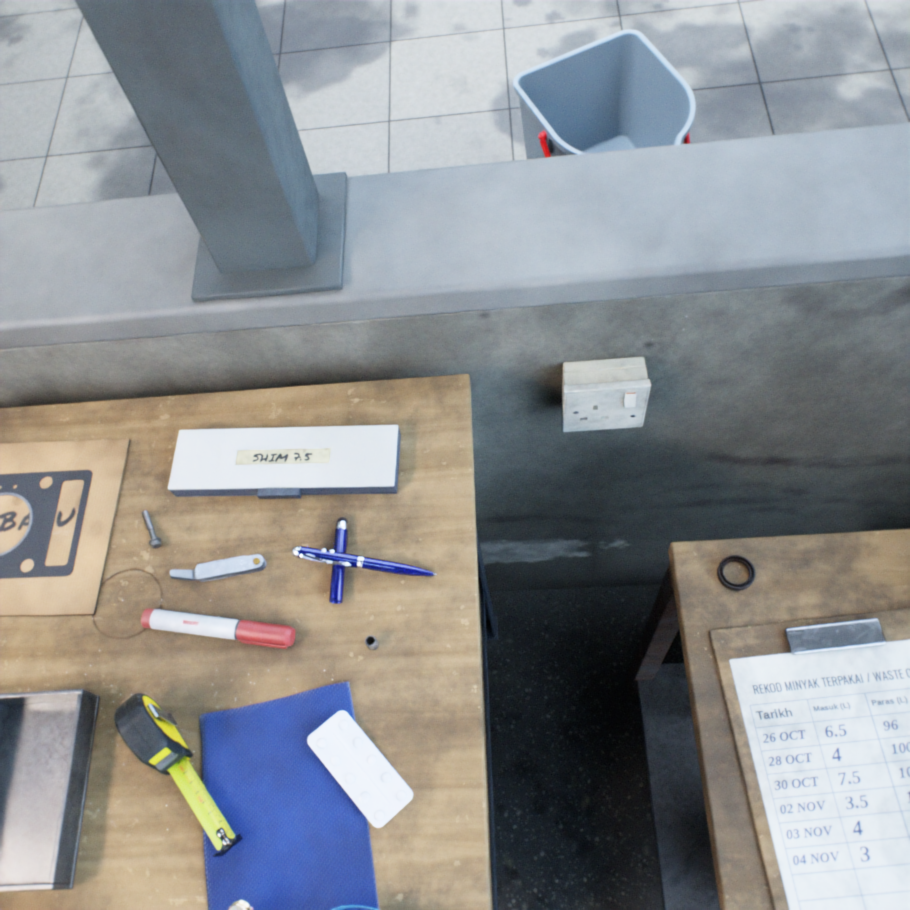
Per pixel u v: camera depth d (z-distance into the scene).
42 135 2.266
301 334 0.828
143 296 0.799
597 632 1.513
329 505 0.792
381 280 0.776
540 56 2.186
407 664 0.718
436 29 2.277
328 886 0.647
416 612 0.737
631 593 1.537
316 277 0.776
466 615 0.731
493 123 2.099
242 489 0.793
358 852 0.655
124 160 2.188
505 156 2.046
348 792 0.668
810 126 1.980
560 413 0.975
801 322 0.823
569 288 0.764
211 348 0.847
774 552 0.883
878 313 0.812
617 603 1.532
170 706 0.724
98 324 0.801
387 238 0.797
